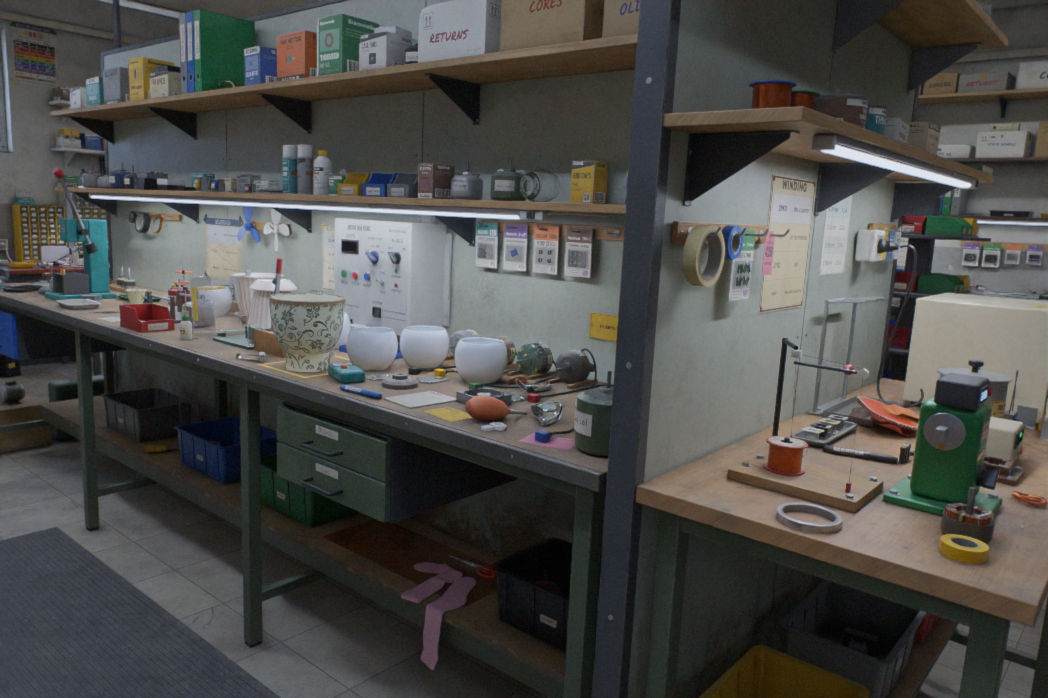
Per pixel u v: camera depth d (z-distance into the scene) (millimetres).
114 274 4075
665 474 1358
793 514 1196
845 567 1082
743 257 1427
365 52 2289
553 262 2143
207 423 3158
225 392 3359
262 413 3261
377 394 1795
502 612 1989
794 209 1645
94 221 3299
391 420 1695
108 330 2623
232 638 2318
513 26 1898
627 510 1308
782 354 1396
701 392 1439
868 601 1955
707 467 1408
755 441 1592
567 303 2160
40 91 5649
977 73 5337
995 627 994
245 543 2226
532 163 2190
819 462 1469
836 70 1715
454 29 2024
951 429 1194
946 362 1912
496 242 2272
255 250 3168
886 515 1210
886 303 2280
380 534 2501
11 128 5545
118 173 3594
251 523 2207
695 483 1318
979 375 1675
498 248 2306
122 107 3287
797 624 1834
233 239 3268
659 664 1338
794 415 1831
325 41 2415
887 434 1694
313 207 2482
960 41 2004
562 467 1395
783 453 1329
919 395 1959
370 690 2098
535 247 2179
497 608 2067
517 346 2297
